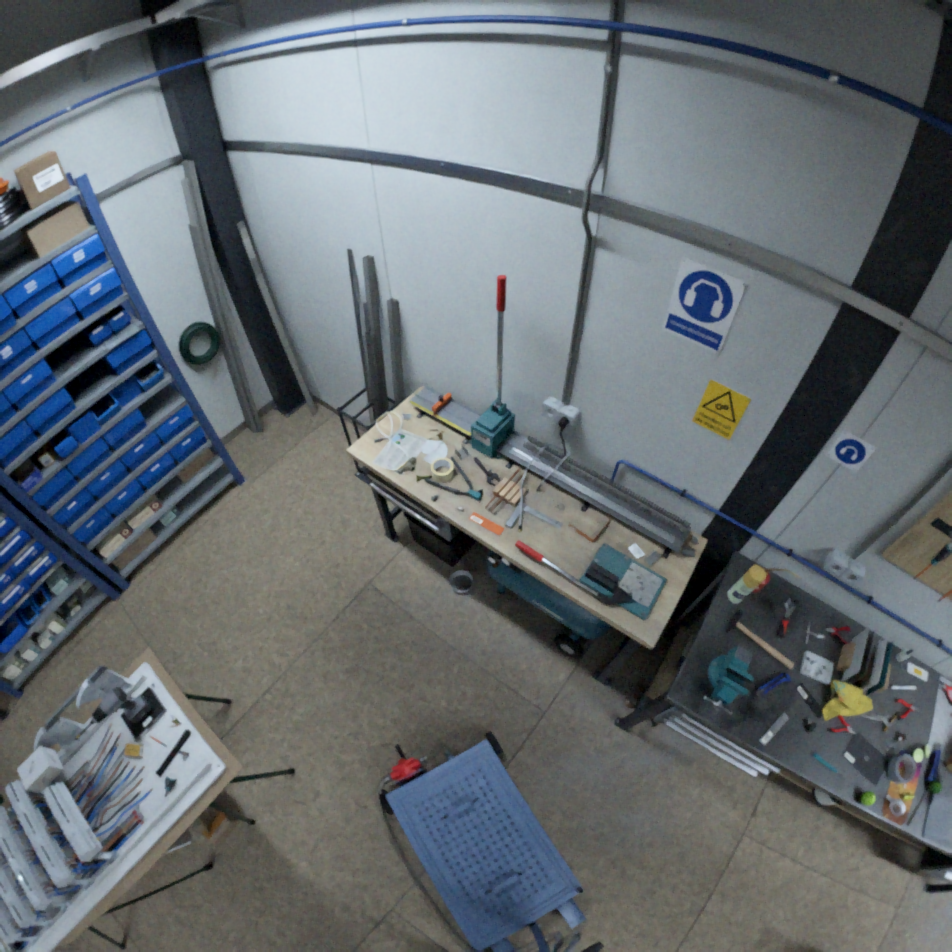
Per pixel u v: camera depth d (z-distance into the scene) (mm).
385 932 1557
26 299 1473
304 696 2265
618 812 1885
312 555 2792
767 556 1733
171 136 1934
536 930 1400
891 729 1253
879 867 1469
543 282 1596
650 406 1663
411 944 1524
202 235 2319
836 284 956
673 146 1014
